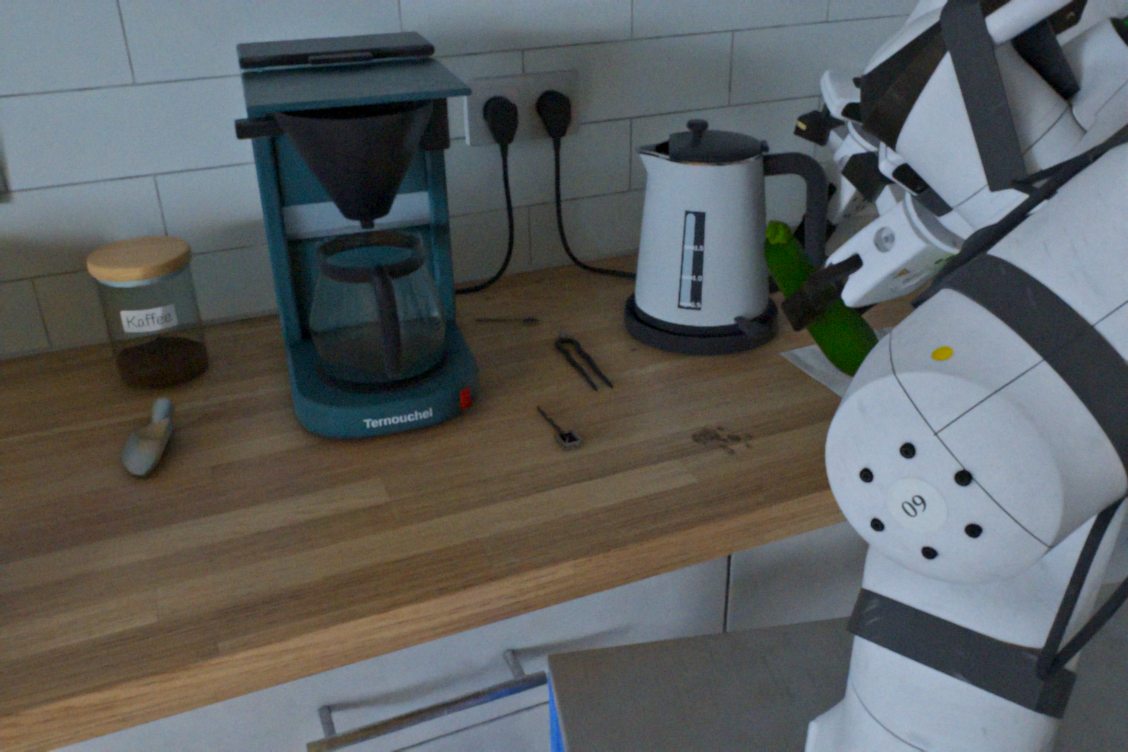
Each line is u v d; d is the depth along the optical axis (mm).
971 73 626
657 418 1005
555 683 760
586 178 1351
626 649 791
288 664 739
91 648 726
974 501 370
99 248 1070
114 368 1130
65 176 1106
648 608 918
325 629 739
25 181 1093
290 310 1064
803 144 1463
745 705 736
